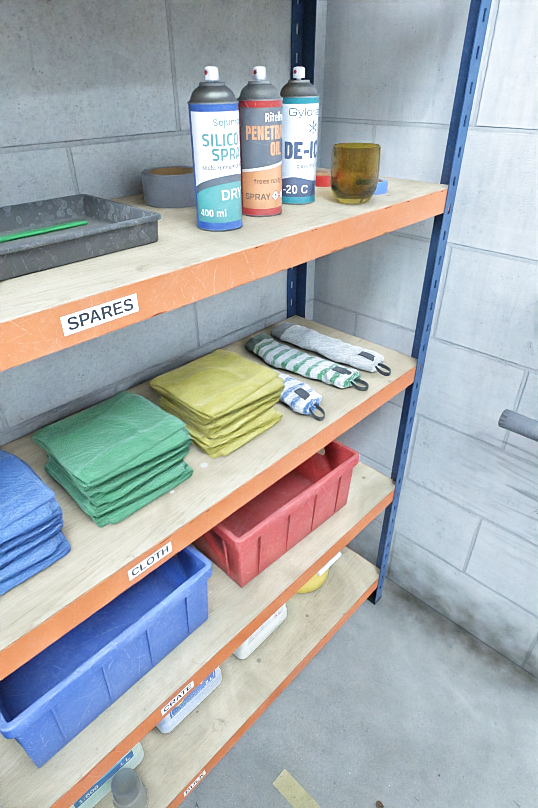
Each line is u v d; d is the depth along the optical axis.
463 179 1.032
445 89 0.989
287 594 1.116
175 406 0.925
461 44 0.939
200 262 0.590
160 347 1.107
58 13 0.735
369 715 1.353
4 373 0.877
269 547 1.110
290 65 1.075
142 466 0.754
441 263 1.045
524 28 0.865
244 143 0.721
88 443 0.759
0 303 0.486
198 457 0.885
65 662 0.964
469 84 0.862
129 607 1.063
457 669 1.455
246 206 0.767
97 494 0.737
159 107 0.899
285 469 0.905
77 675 0.778
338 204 0.837
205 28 0.906
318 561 1.172
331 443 1.271
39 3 0.714
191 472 0.838
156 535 0.737
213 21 0.912
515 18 0.868
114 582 0.688
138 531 0.743
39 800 0.785
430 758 1.268
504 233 1.019
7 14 0.692
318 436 0.948
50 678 0.939
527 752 1.277
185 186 0.810
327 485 1.159
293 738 1.308
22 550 0.653
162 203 0.820
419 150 1.071
